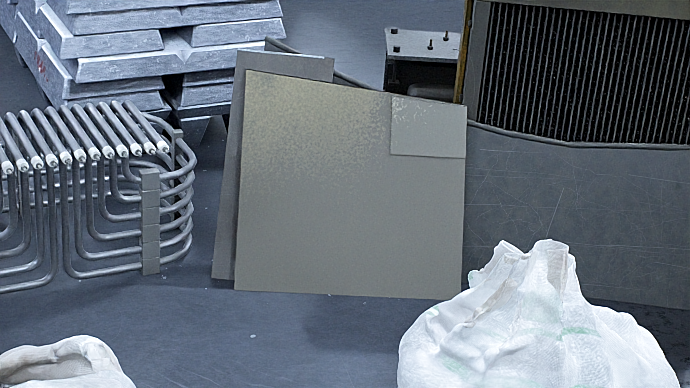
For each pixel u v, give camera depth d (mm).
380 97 2257
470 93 2264
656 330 2180
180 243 2343
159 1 2499
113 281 2201
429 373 1628
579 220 2265
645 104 2258
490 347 1595
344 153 2242
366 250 2224
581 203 2264
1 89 2966
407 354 1682
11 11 2924
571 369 1564
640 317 2216
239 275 2206
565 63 2236
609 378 1572
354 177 2238
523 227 2273
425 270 2226
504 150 2274
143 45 2524
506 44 2238
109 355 1410
